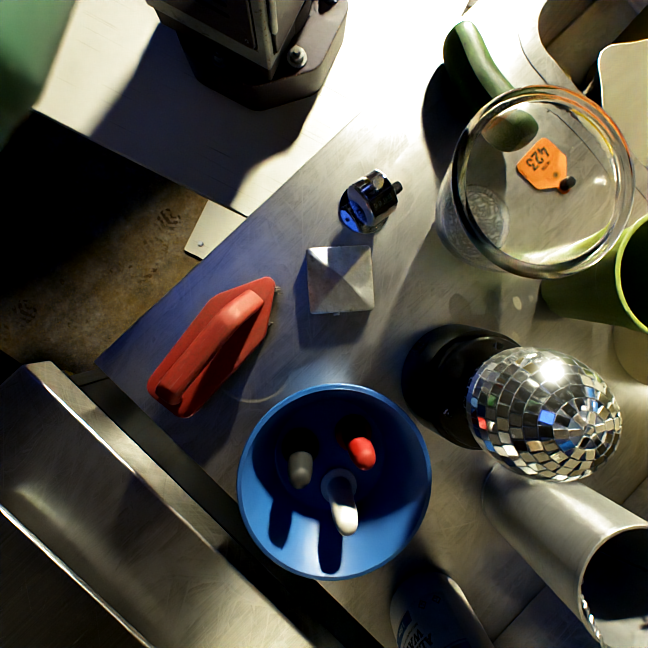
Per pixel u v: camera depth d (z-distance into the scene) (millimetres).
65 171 1163
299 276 350
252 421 348
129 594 320
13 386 311
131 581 320
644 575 276
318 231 351
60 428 315
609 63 467
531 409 201
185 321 342
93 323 1174
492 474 361
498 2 364
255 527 288
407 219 358
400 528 304
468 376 296
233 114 427
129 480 320
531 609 364
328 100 436
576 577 239
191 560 324
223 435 346
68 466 315
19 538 296
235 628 328
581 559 240
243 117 428
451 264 362
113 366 337
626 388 379
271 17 300
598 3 687
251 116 429
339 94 437
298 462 286
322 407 349
